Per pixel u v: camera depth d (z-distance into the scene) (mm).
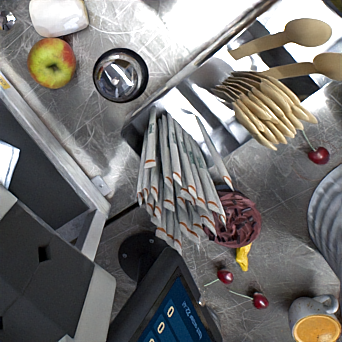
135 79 388
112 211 469
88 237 367
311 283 389
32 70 405
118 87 391
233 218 349
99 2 426
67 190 436
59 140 479
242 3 369
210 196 233
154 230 452
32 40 467
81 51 445
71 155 476
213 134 401
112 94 398
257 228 348
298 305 376
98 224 403
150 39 412
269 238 399
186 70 366
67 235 453
